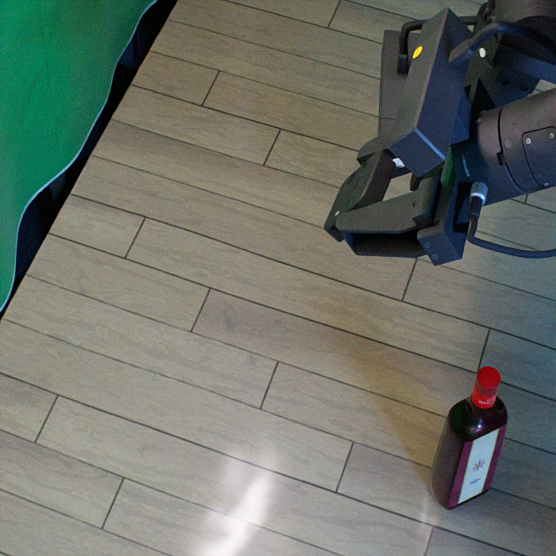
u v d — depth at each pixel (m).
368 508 1.154
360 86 1.454
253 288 1.291
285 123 1.419
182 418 1.204
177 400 1.215
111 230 1.329
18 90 1.234
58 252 1.311
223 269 1.303
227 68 1.466
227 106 1.432
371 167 0.904
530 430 1.203
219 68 1.466
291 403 1.216
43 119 1.294
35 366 1.232
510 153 0.820
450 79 0.826
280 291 1.289
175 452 1.183
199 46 1.486
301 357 1.245
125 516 1.144
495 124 0.829
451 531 1.142
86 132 1.393
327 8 1.527
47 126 1.306
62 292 1.283
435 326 1.269
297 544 1.132
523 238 1.334
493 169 0.830
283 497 1.159
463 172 0.841
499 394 1.225
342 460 1.182
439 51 0.831
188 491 1.160
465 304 1.285
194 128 1.412
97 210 1.344
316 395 1.221
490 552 1.130
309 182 1.371
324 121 1.422
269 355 1.246
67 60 1.281
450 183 0.841
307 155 1.393
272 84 1.453
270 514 1.149
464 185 0.844
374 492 1.163
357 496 1.161
